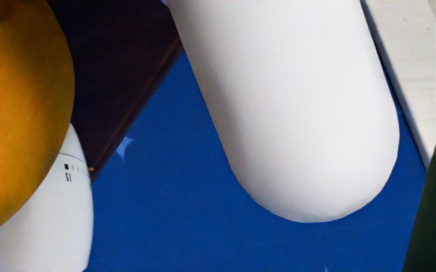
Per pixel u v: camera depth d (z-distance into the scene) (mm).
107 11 303
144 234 654
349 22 148
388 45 811
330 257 705
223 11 148
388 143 145
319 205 145
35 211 294
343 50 145
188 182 687
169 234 661
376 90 145
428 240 84
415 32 831
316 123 140
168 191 677
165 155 689
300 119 140
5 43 220
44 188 297
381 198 749
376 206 744
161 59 344
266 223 697
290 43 143
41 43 232
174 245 659
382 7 829
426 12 848
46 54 233
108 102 364
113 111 373
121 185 664
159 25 321
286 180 142
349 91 142
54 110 238
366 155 142
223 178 700
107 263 633
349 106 141
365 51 148
